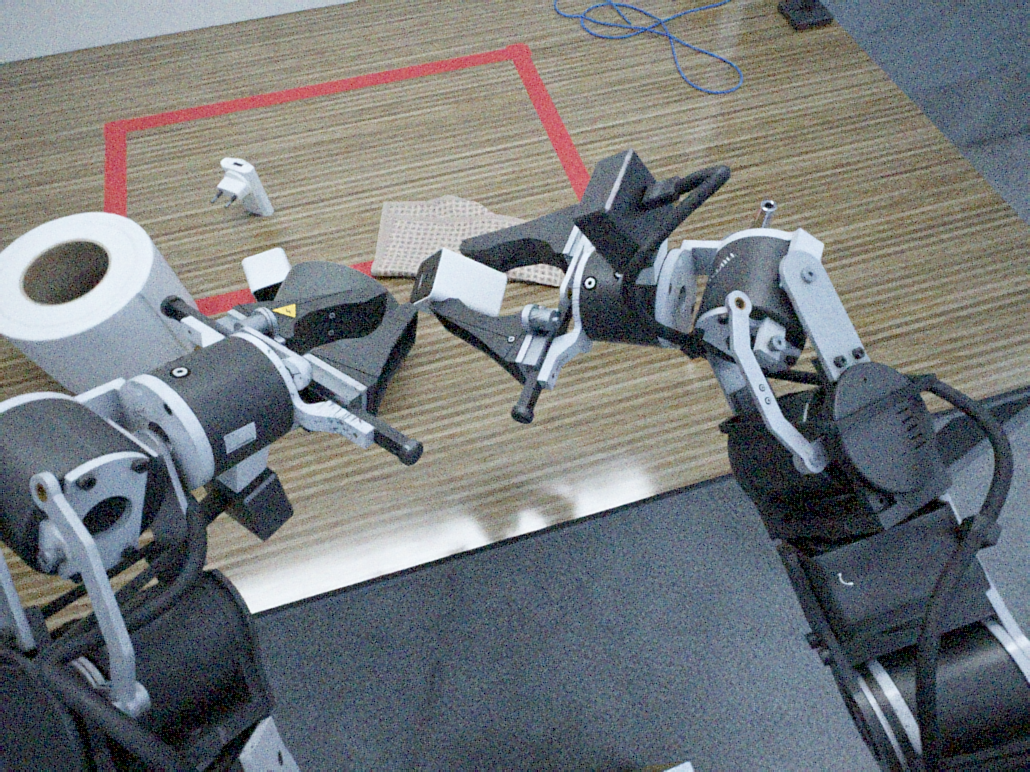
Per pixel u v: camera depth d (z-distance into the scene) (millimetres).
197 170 836
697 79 914
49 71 947
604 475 616
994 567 1373
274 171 833
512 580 1375
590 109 885
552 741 1223
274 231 780
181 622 267
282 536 591
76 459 241
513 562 1394
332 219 789
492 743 1223
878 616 305
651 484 610
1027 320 698
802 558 321
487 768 1203
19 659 227
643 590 1361
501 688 1270
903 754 306
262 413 304
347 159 842
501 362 408
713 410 649
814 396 327
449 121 877
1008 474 294
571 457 626
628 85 910
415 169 831
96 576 220
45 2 912
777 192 800
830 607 312
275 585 569
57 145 865
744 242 342
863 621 306
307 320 371
